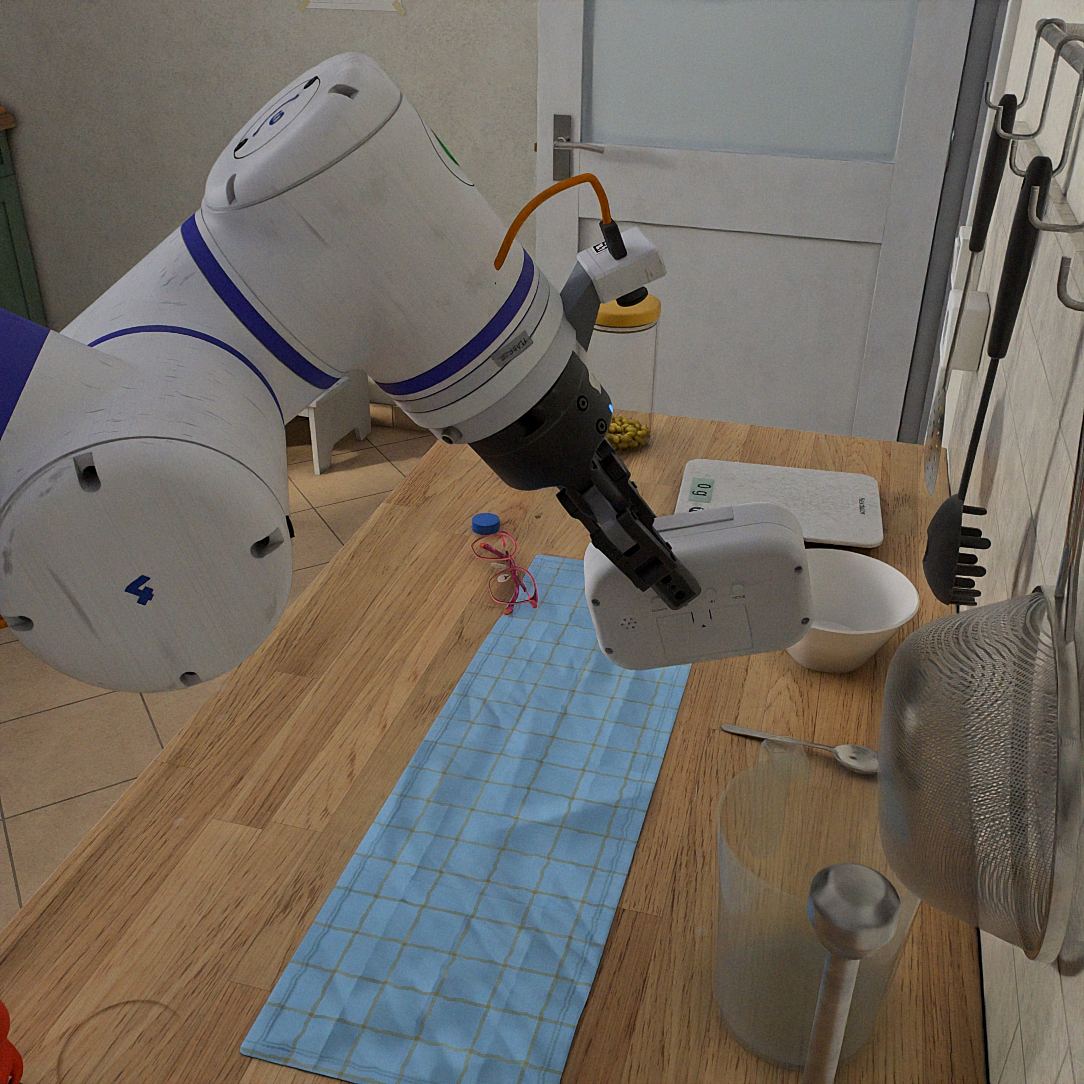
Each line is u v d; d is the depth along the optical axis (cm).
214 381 43.4
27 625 38.6
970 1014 69.5
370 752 90.4
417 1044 67.2
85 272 377.0
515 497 129.4
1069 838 47.2
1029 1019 58.3
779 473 131.4
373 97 47.8
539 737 92.0
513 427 57.4
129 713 239.7
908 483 133.6
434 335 52.1
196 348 45.4
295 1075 65.5
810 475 131.0
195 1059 66.3
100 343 45.7
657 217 264.4
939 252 253.3
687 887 78.3
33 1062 66.0
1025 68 129.9
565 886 78.1
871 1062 66.6
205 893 77.4
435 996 70.2
